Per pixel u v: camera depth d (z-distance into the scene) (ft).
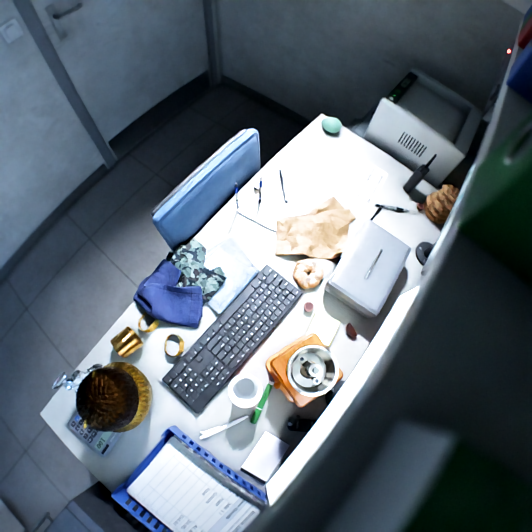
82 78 4.057
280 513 0.391
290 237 2.878
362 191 3.197
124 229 5.523
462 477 0.276
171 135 6.411
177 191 2.577
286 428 2.324
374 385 0.475
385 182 3.267
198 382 2.362
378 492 0.344
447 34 3.130
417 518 0.259
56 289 5.015
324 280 2.811
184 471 2.068
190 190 2.521
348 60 4.557
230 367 2.422
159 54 5.013
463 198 0.674
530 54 0.705
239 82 6.787
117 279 5.164
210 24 5.374
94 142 5.167
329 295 2.761
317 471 0.420
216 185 2.764
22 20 2.609
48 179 4.764
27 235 5.038
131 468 2.111
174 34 4.921
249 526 0.419
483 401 0.464
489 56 2.961
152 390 2.374
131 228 5.537
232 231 2.943
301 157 3.319
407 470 0.329
